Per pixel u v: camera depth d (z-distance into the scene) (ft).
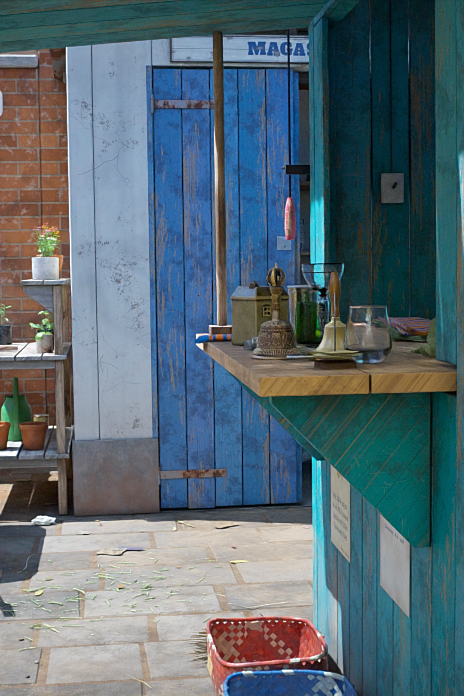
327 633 8.923
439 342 5.769
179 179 15.156
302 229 19.655
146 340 15.258
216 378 15.425
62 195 19.773
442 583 5.802
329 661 8.862
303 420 5.839
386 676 7.035
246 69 15.170
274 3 7.794
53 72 19.306
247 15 8.093
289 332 6.412
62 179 19.753
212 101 15.122
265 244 15.381
